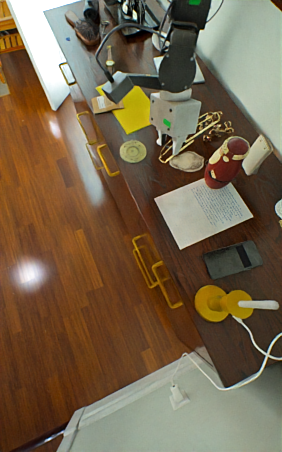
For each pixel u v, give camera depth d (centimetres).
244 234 62.4
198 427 67.4
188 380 100.7
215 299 51.0
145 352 129.0
